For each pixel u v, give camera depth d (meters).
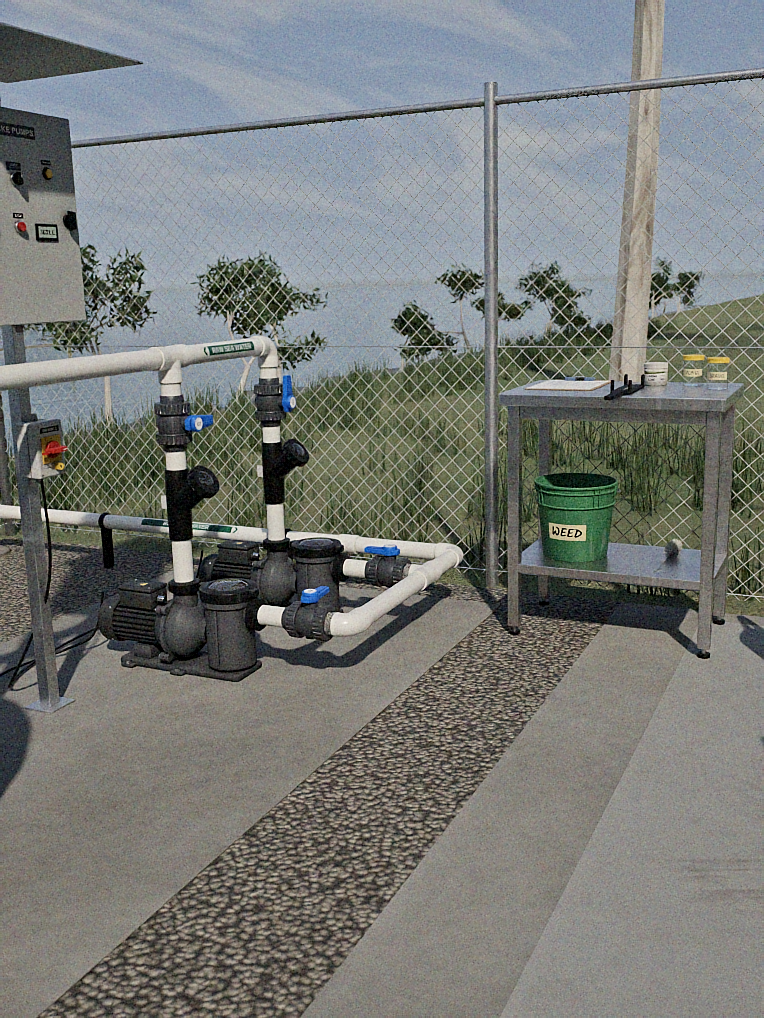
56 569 4.465
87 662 3.325
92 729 2.817
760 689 2.977
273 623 3.073
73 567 4.489
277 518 3.668
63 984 1.784
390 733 2.753
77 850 2.210
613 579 3.300
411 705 2.931
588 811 2.324
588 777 2.482
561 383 3.506
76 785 2.501
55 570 4.449
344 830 2.271
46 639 2.931
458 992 1.745
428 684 3.080
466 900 2.003
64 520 4.494
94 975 1.813
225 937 1.909
